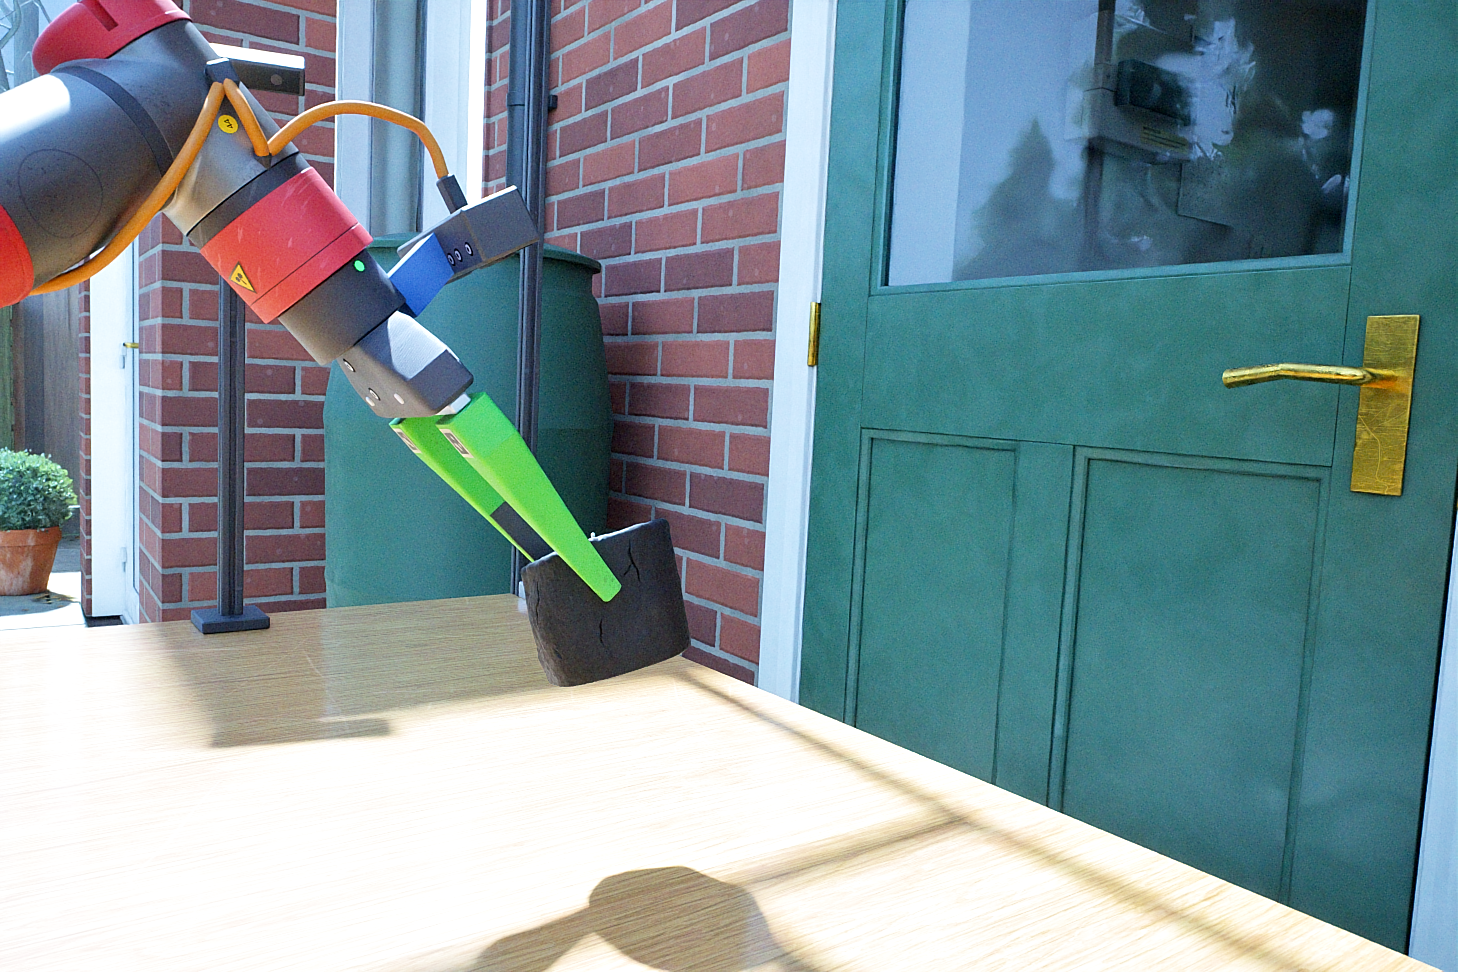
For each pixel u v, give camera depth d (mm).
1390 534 921
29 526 4237
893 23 1425
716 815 631
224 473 1010
